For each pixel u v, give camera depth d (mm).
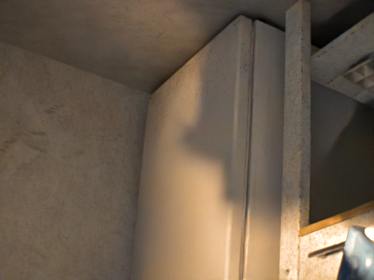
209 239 1927
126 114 2655
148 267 2267
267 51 2111
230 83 2046
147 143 2553
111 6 2204
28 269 2269
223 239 1854
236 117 1971
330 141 2141
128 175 2581
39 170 2398
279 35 2160
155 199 2353
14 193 2323
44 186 2390
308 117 1927
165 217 2240
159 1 2157
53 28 2354
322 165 2092
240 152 1939
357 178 2158
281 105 2074
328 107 2181
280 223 1939
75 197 2441
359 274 90
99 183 2508
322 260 1668
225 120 2017
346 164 2150
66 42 2434
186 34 2319
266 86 2065
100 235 2448
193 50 2409
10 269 2235
